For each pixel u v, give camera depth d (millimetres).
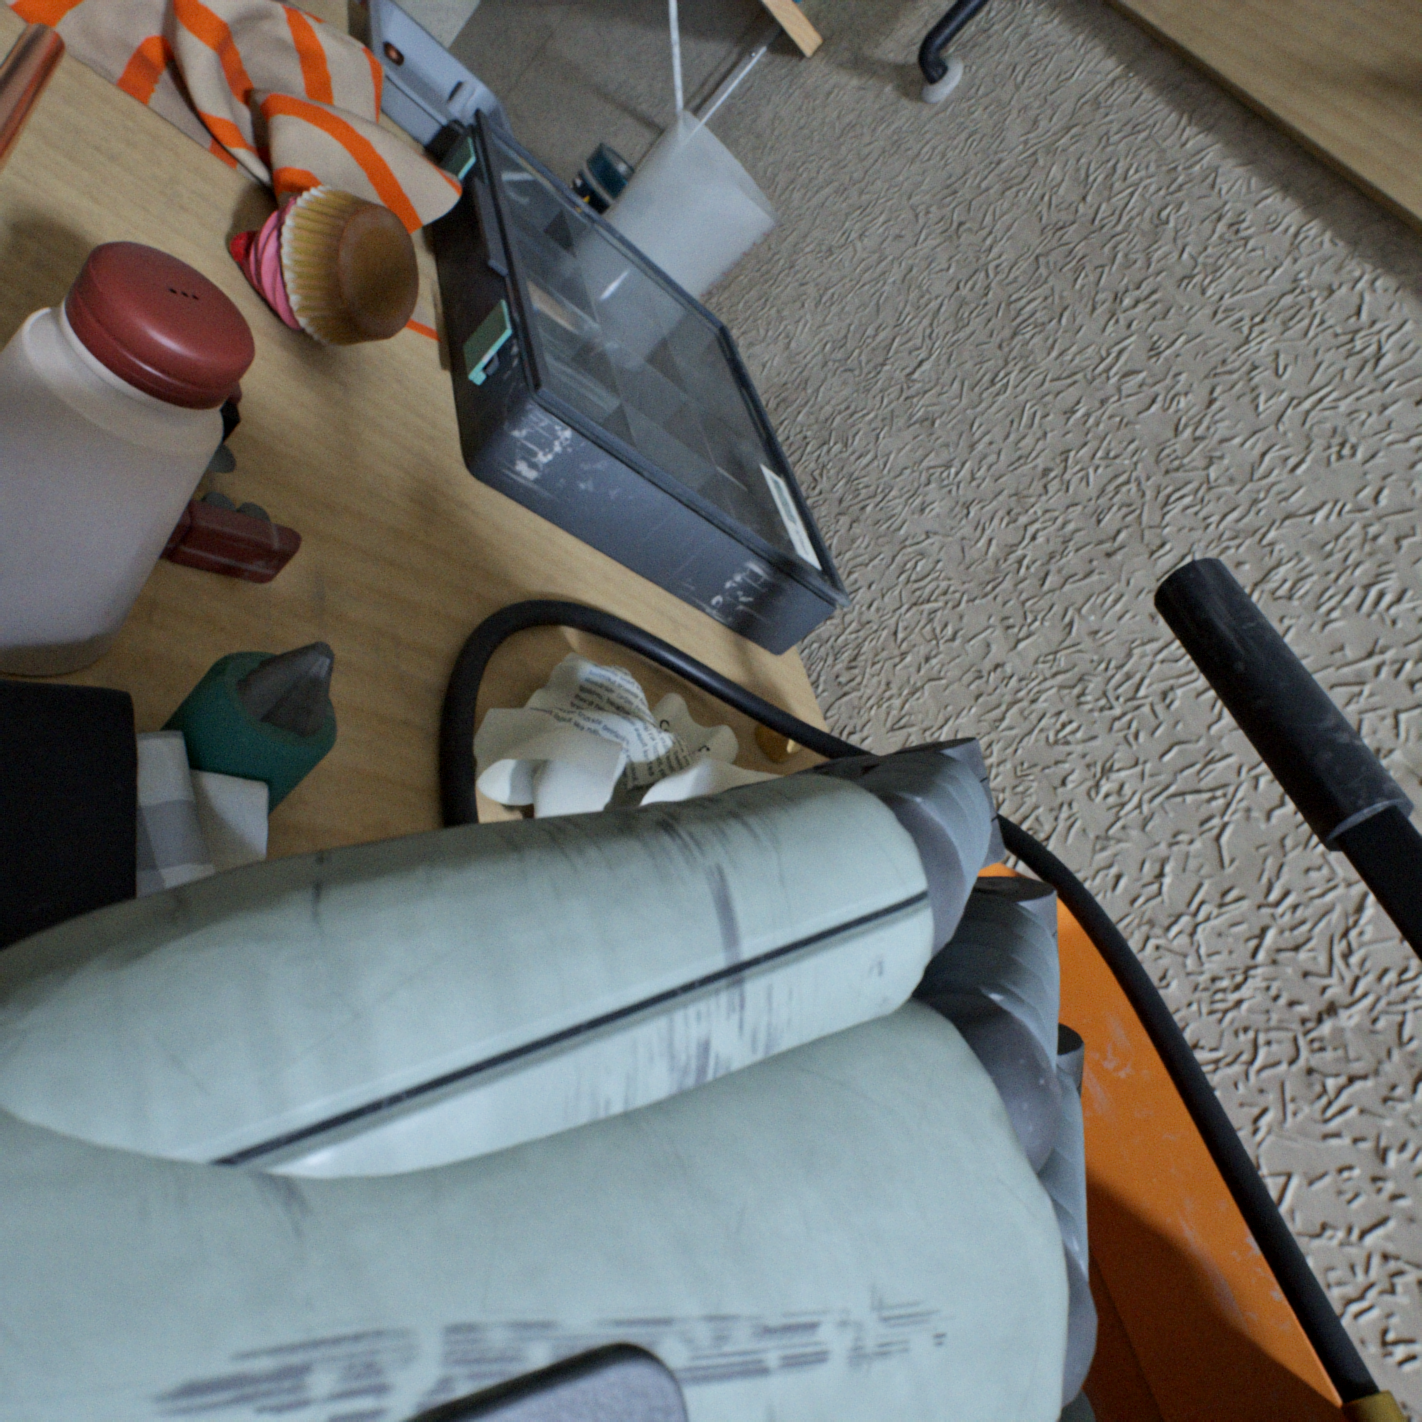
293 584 383
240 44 528
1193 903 526
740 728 591
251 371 441
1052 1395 79
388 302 472
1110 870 560
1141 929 539
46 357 236
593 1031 61
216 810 281
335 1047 54
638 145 1245
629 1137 61
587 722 417
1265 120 649
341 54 552
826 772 133
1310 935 485
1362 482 536
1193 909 525
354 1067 54
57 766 250
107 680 300
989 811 111
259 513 361
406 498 473
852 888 72
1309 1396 367
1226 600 370
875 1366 65
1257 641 358
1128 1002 453
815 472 830
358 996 55
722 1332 59
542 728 416
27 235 386
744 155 1068
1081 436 666
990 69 846
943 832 83
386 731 374
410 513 468
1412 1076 442
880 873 74
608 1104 62
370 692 380
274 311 483
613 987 62
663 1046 63
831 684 744
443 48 850
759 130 1063
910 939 75
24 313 361
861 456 800
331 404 473
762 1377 60
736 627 660
